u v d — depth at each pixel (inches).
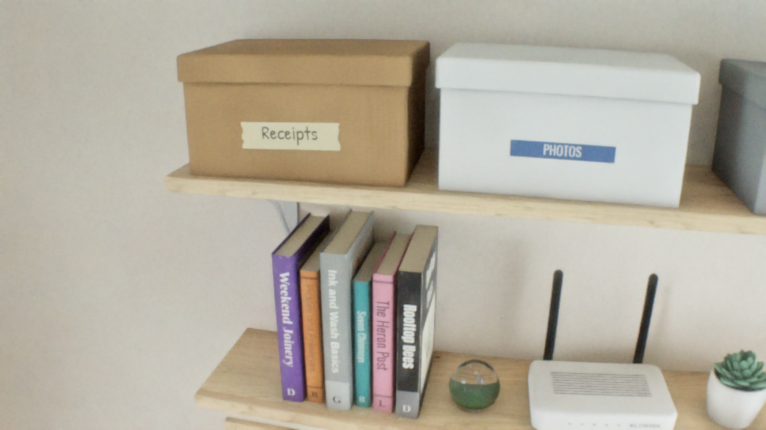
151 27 36.39
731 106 27.98
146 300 43.04
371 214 35.37
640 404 30.84
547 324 35.05
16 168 42.19
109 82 38.22
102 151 39.96
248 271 40.25
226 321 41.96
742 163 26.39
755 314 33.62
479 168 27.28
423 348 32.47
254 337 40.37
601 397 31.63
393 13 33.07
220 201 39.08
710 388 30.85
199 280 41.38
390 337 31.63
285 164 29.20
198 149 29.89
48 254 43.97
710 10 29.25
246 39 34.26
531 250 35.56
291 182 29.22
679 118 24.49
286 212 38.00
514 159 26.78
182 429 46.44
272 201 34.66
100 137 39.65
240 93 28.54
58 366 47.63
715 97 30.55
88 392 47.72
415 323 30.83
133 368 45.53
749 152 25.59
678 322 34.88
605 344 36.37
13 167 42.23
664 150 25.06
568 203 26.36
